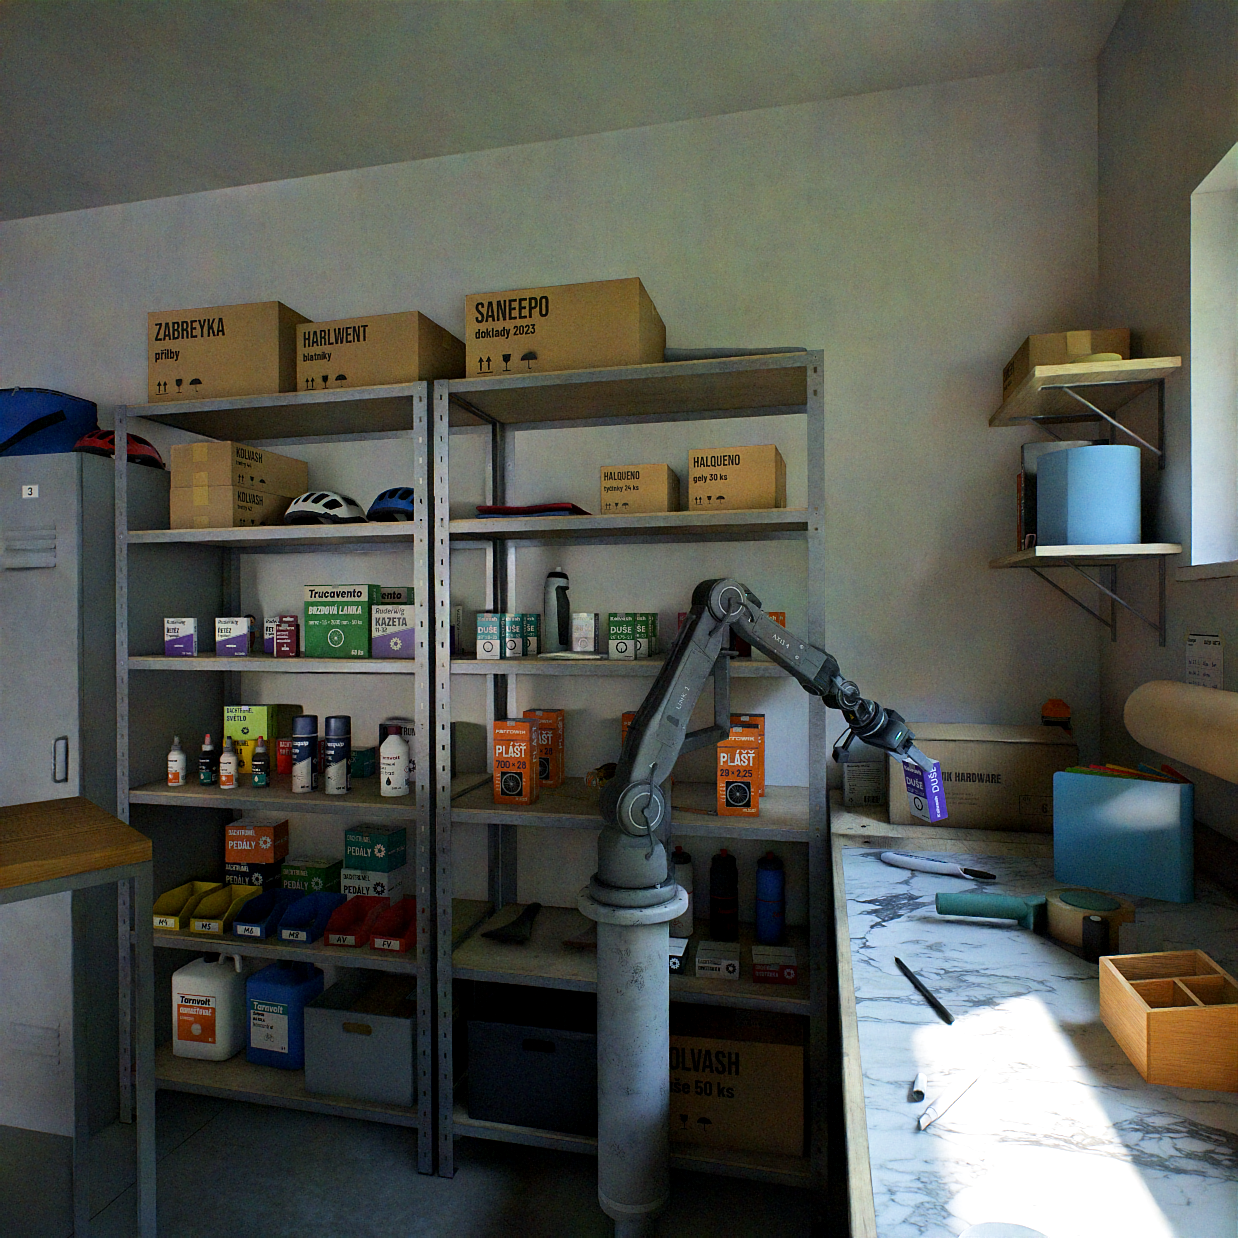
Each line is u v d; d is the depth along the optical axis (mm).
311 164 2480
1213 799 1445
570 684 2353
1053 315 2052
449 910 1967
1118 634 1902
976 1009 951
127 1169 2008
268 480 2315
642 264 2298
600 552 2330
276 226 2573
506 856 2399
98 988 2154
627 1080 1251
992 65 2049
